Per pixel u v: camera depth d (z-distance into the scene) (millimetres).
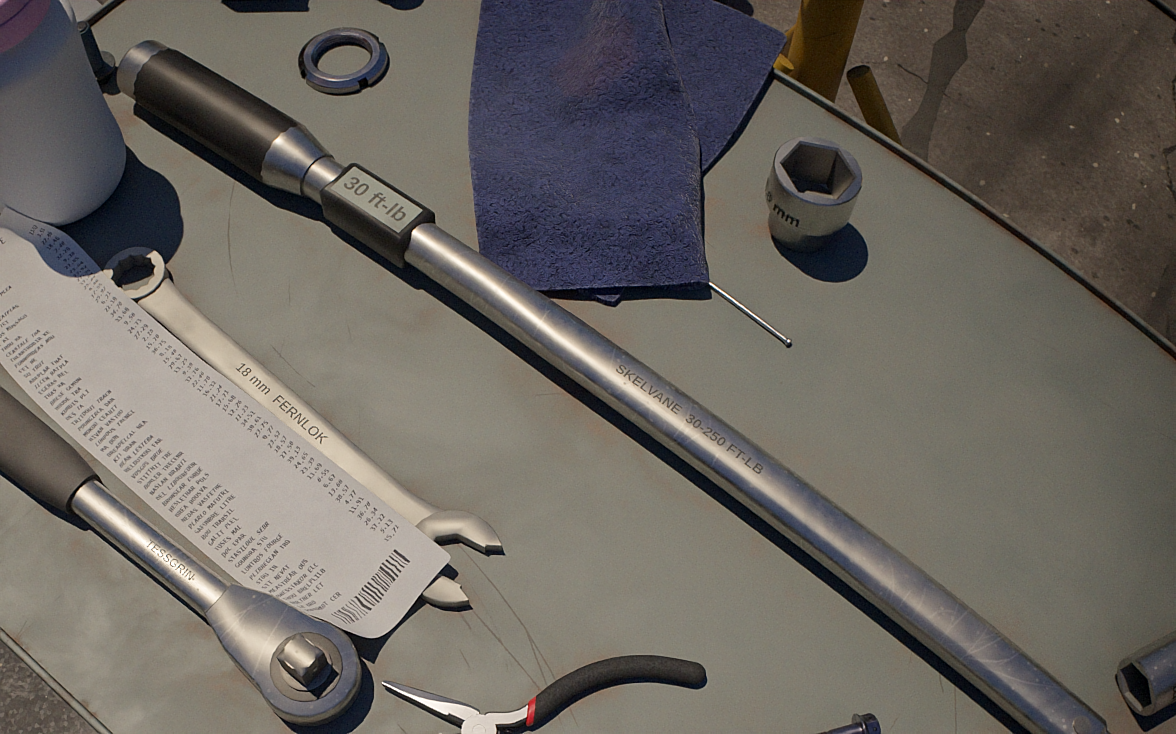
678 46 575
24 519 526
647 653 487
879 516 497
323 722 482
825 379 517
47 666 505
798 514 477
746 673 481
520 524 507
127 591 512
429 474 517
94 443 534
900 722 470
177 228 566
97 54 583
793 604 488
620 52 545
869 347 521
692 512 503
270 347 542
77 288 557
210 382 534
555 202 528
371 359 536
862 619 484
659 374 502
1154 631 472
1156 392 505
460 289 522
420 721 486
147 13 615
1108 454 497
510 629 494
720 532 500
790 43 1251
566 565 501
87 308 552
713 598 492
